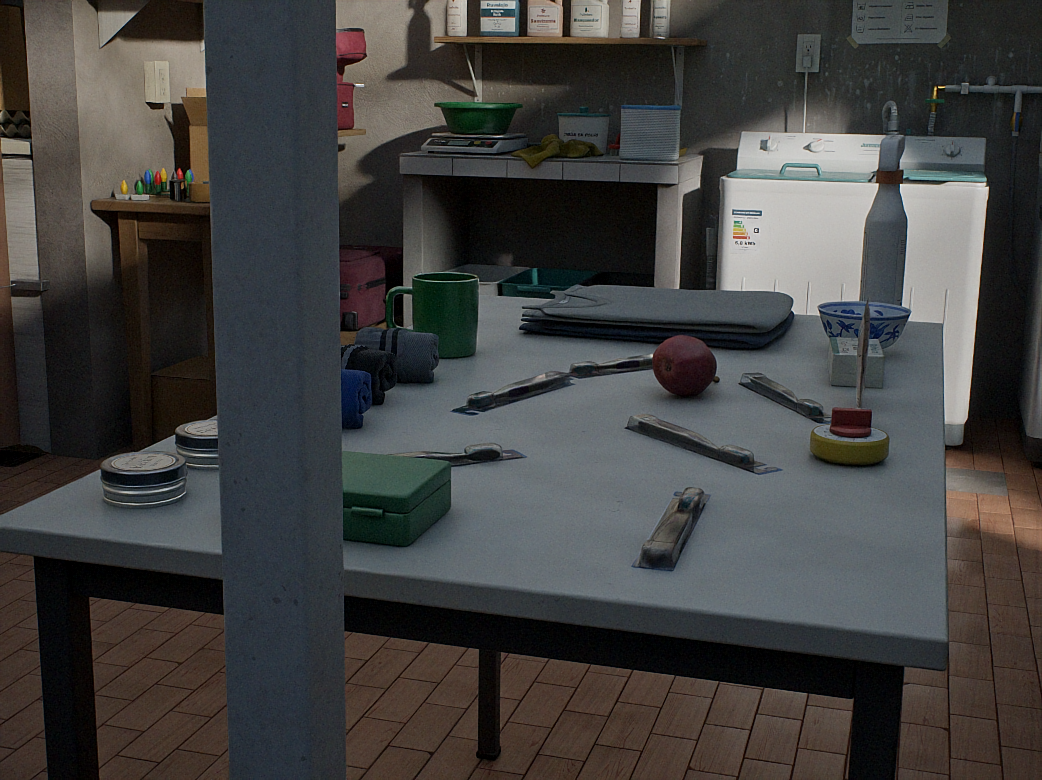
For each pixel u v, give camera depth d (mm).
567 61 4818
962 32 4439
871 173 4384
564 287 4477
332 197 708
